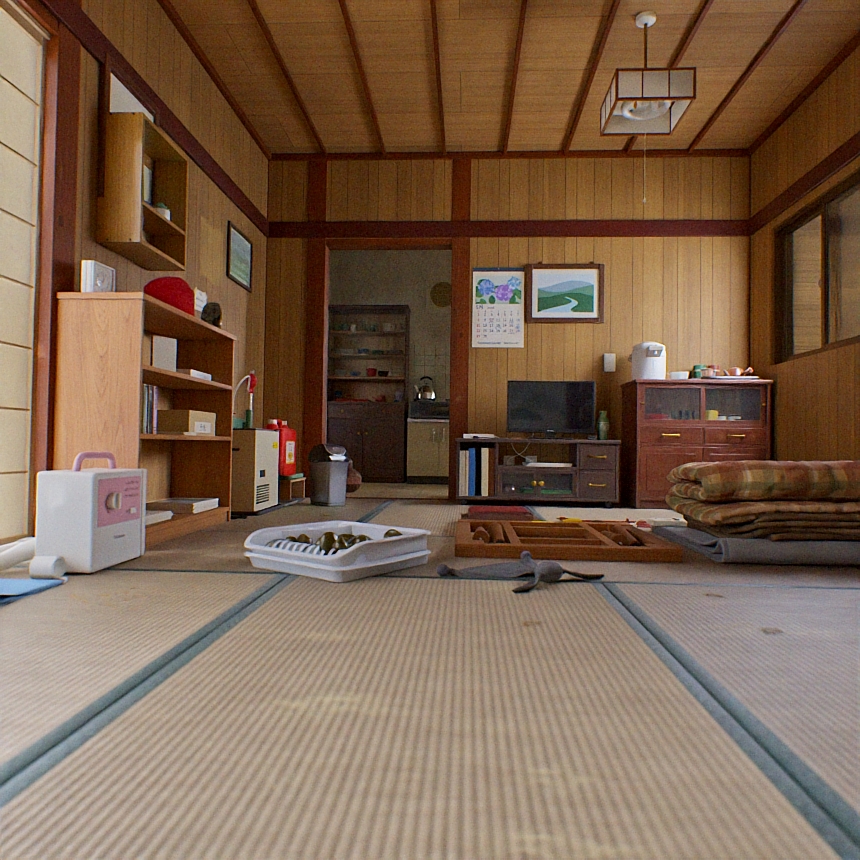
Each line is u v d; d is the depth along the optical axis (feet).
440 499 14.935
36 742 2.682
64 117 7.536
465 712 3.050
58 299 7.443
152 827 2.106
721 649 4.066
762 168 14.027
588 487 13.386
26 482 7.201
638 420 13.336
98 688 3.278
